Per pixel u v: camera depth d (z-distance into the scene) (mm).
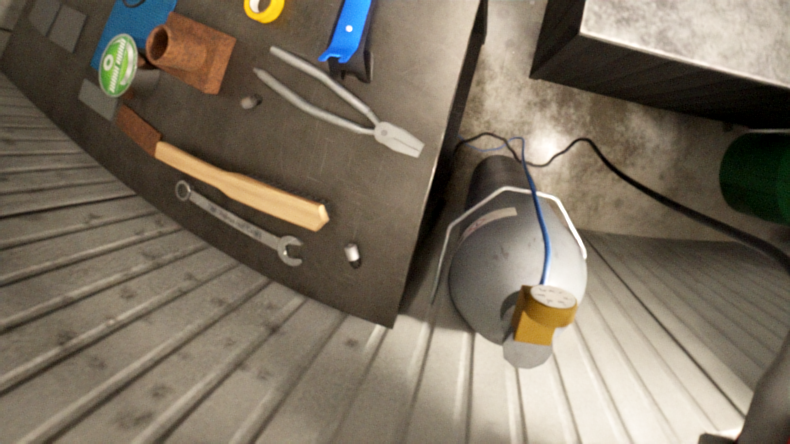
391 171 375
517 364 242
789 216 743
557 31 826
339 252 336
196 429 123
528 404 249
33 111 386
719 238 1025
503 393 263
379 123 385
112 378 123
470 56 1100
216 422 135
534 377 298
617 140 1172
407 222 354
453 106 1045
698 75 624
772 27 552
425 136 391
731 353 341
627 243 946
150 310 202
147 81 374
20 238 174
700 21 554
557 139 1175
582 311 488
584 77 955
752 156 979
